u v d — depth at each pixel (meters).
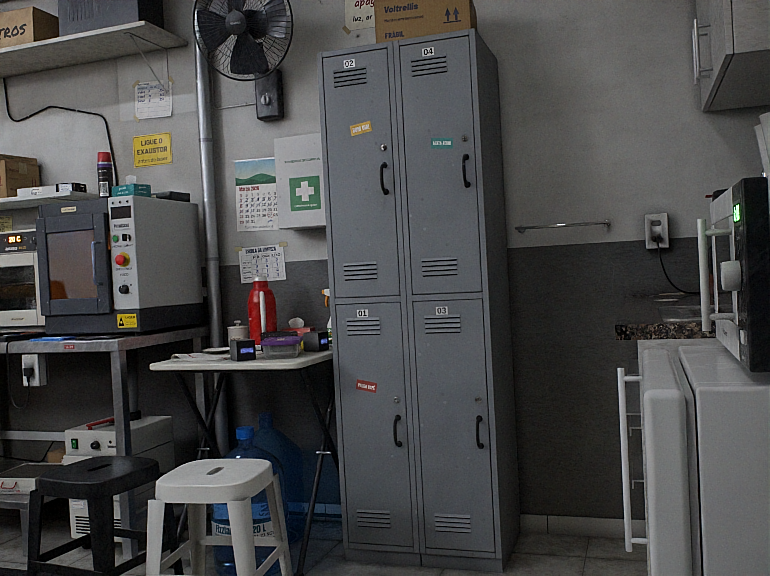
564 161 2.725
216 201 3.192
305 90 3.044
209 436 2.854
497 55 2.791
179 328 3.096
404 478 2.534
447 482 2.486
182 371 2.662
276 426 3.133
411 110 2.486
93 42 3.104
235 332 2.996
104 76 3.357
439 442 2.490
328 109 2.581
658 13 2.607
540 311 2.770
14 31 3.188
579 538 2.716
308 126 3.045
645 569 2.409
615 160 2.668
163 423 2.979
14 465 3.422
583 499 2.740
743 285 0.952
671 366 1.160
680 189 2.602
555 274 2.748
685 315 1.793
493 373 2.438
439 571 2.486
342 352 2.592
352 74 2.546
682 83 2.589
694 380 0.991
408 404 2.521
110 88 3.349
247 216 3.144
